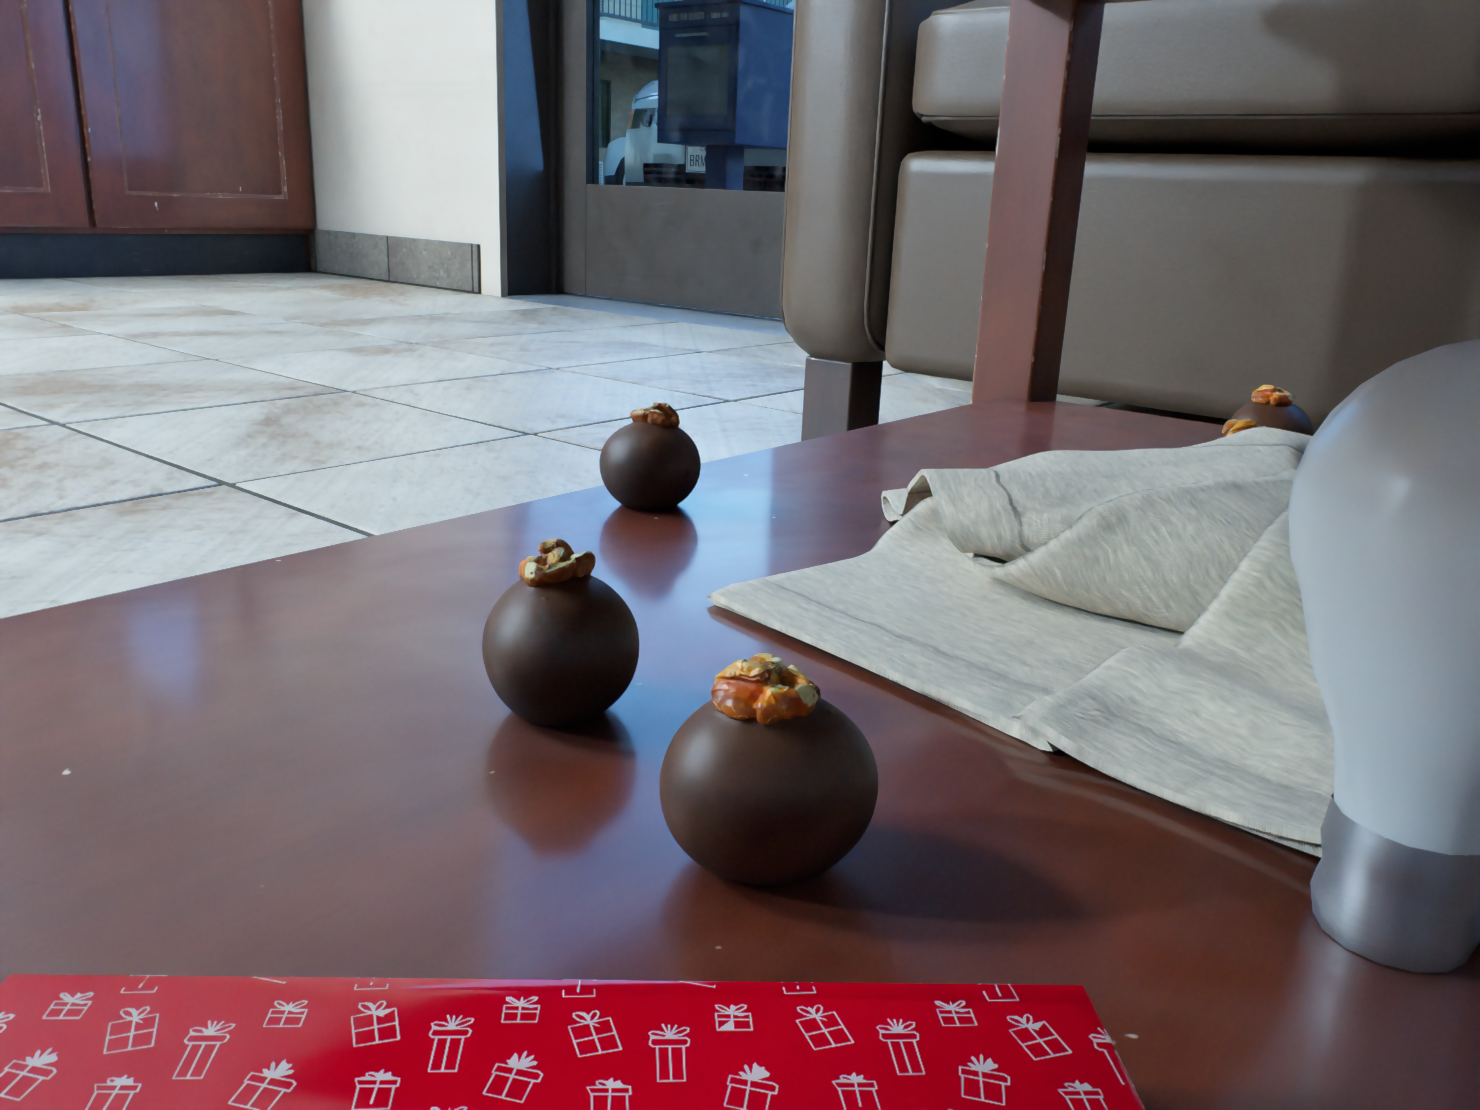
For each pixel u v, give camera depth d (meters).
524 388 1.498
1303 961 0.204
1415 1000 0.195
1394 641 0.180
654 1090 0.143
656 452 0.457
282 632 0.329
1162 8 0.877
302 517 0.889
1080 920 0.212
